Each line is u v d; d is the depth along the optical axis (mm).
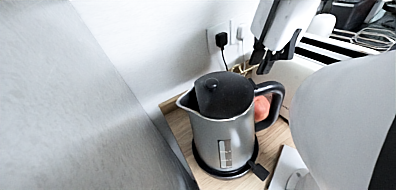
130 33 337
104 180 92
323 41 360
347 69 80
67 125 85
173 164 440
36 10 119
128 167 135
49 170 61
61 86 99
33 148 59
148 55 387
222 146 261
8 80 64
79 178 74
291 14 213
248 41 551
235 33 484
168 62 429
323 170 79
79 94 117
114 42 331
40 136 65
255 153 359
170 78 465
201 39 442
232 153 279
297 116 121
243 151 290
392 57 58
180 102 259
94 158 94
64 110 90
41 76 85
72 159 76
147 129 322
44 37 110
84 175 78
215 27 432
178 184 346
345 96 70
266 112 401
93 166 89
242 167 336
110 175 101
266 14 258
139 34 348
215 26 431
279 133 407
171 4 346
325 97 87
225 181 343
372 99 55
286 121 430
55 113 81
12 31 81
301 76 319
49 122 74
